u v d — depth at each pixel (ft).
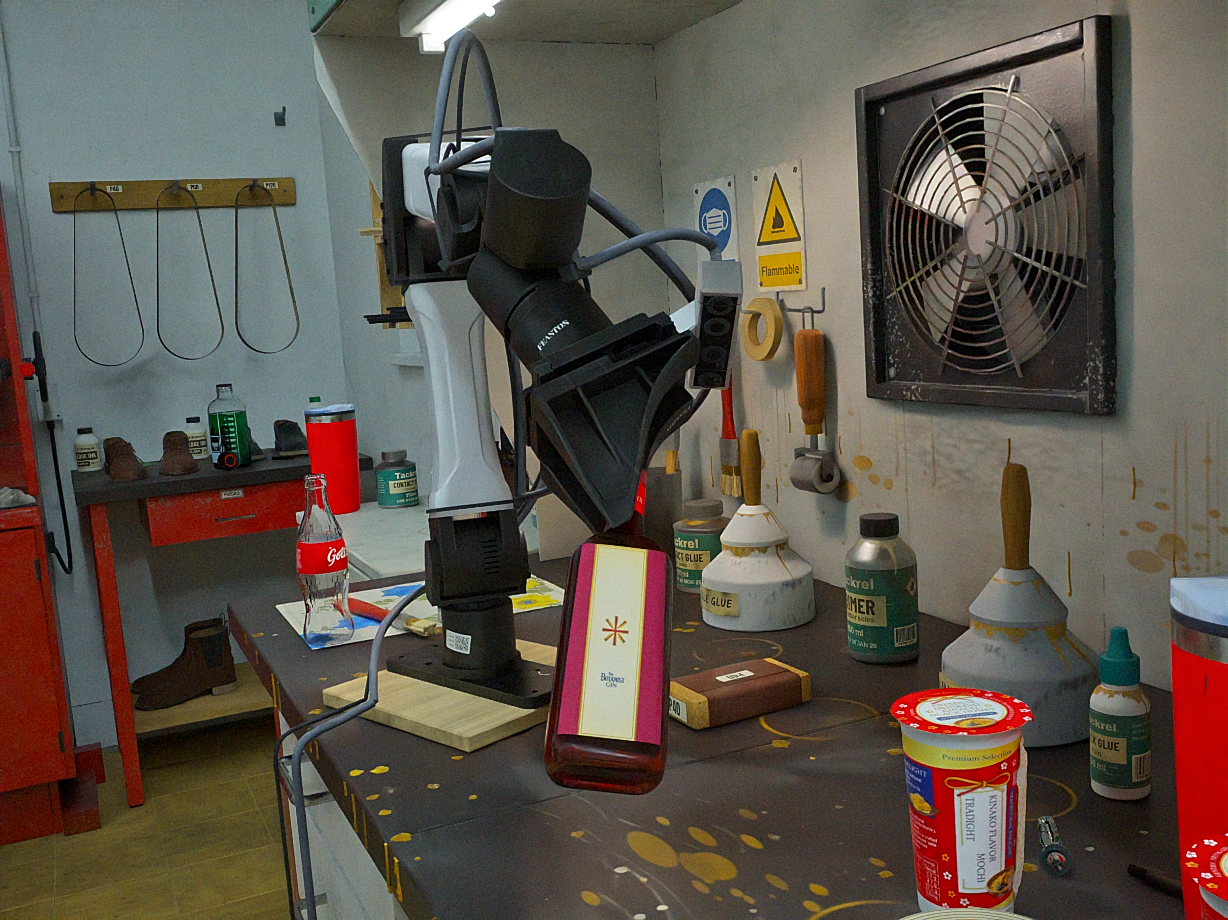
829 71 4.068
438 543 3.255
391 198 3.175
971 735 1.955
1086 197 3.078
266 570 12.319
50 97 11.077
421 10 3.961
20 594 9.429
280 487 10.553
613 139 5.122
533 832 2.532
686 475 5.356
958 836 2.009
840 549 4.346
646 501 4.990
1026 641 2.834
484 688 3.266
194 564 12.013
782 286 4.467
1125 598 3.186
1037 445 3.408
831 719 3.067
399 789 2.809
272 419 12.200
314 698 3.525
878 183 3.898
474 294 2.417
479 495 3.258
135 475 10.256
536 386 2.153
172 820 10.021
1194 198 2.853
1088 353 3.134
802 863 2.315
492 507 3.266
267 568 12.321
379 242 6.887
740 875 2.284
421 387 9.915
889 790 2.618
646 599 1.958
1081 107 3.121
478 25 4.596
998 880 2.027
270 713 12.437
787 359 4.510
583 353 2.172
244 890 8.695
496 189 2.172
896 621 3.445
